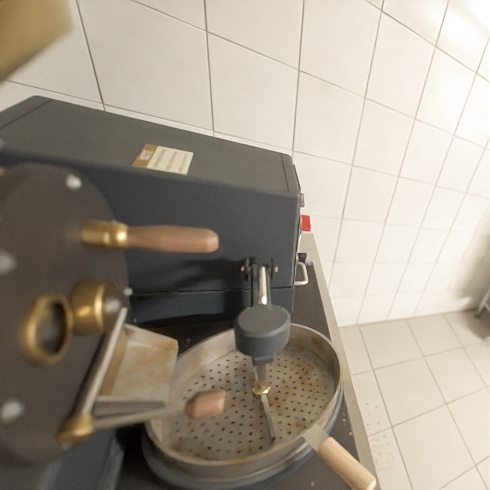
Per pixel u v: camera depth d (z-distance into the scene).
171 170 0.376
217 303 0.518
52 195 0.207
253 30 0.717
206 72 0.721
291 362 0.505
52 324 0.212
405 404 1.411
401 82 0.971
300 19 0.748
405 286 1.696
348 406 0.548
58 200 0.214
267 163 0.512
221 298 0.516
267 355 0.355
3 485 0.211
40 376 0.194
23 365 0.180
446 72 1.028
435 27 0.920
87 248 0.251
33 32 0.138
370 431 1.240
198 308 0.506
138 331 0.320
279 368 0.488
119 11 0.600
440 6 0.890
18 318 0.176
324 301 0.735
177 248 0.285
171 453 0.314
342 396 0.497
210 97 0.755
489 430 1.497
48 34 0.145
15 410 0.168
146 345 0.334
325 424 0.452
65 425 0.215
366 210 1.222
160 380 0.320
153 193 0.372
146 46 0.647
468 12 0.941
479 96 1.156
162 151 0.401
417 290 1.785
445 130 1.174
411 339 1.778
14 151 0.295
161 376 0.323
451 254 1.730
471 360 1.856
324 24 0.778
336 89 0.888
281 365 0.493
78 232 0.238
